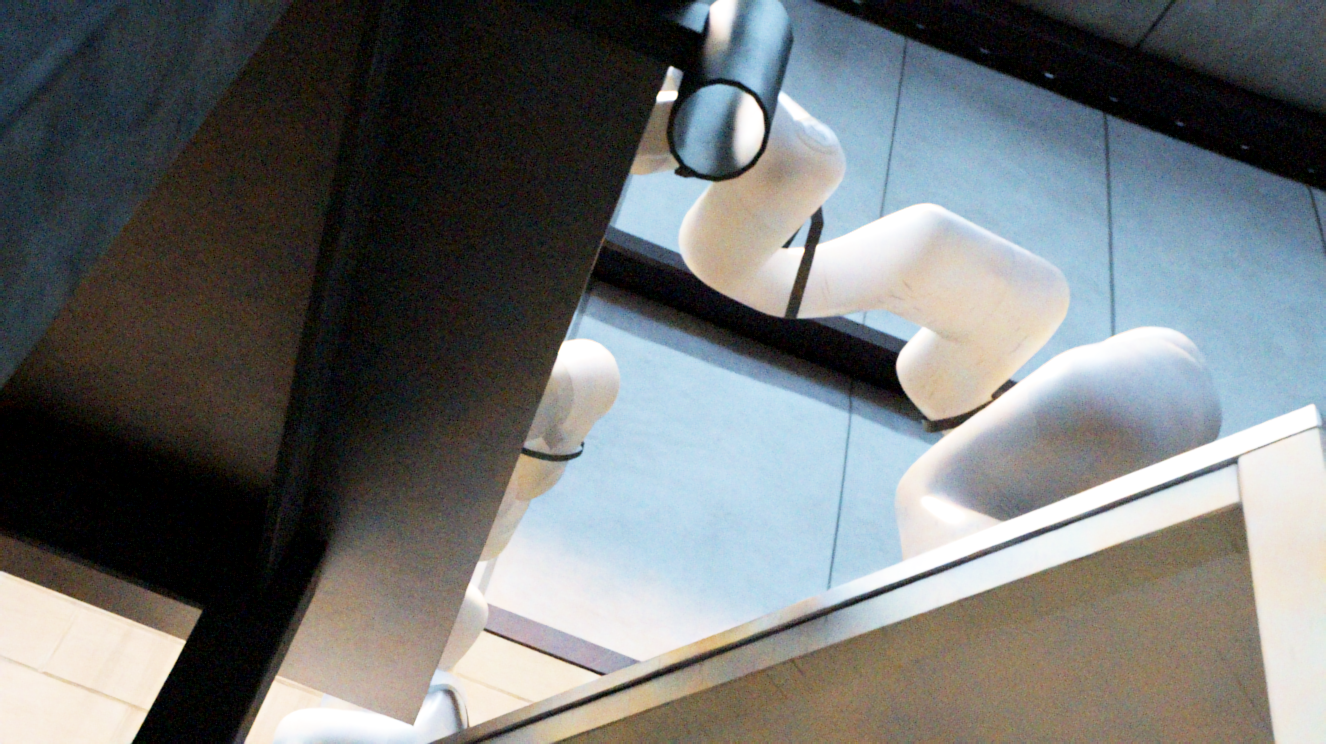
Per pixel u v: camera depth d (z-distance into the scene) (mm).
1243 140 6187
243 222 869
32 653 2971
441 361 907
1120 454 907
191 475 1040
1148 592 689
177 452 1026
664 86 1044
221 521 1067
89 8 273
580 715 840
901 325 4864
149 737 912
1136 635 710
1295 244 5877
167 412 1000
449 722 1437
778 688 758
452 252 847
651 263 4423
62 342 977
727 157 689
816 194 1079
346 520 1033
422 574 1055
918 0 6075
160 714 925
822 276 1188
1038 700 758
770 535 4038
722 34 677
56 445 1052
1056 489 932
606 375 1255
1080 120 6107
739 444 4263
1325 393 5242
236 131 826
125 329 954
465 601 1612
